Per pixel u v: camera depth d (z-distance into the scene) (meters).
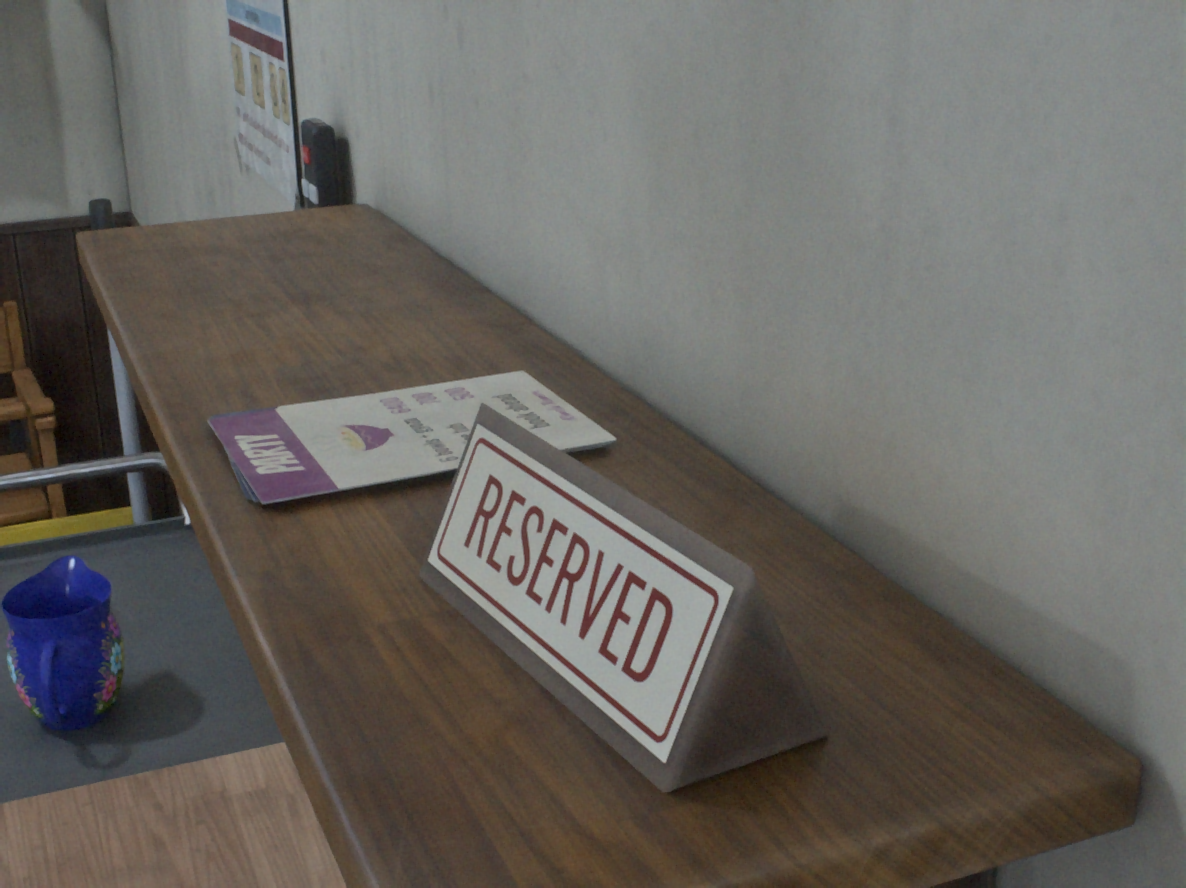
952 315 0.477
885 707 0.444
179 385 0.736
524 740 0.431
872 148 0.505
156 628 1.576
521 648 0.472
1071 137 0.413
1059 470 0.440
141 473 2.039
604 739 0.430
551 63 0.761
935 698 0.448
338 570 0.538
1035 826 0.406
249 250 0.996
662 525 0.430
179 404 0.710
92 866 1.093
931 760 0.417
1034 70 0.423
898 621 0.494
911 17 0.473
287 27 1.329
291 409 0.686
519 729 0.436
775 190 0.570
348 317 0.842
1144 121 0.387
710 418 0.652
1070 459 0.435
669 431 0.663
